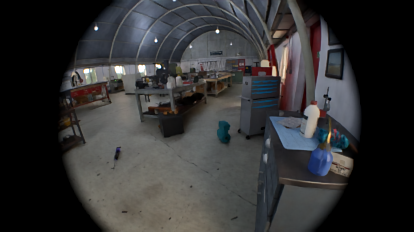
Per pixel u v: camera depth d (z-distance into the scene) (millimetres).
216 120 3392
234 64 12119
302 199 467
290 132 763
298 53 2374
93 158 1992
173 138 2588
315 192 439
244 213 1176
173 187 1497
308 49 1150
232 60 12049
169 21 9691
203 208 1246
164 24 9762
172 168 1799
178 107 3732
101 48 7270
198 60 15986
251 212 1180
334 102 1162
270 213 571
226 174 1665
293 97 2648
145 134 2788
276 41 4590
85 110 4978
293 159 543
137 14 7226
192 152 2133
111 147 2318
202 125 3126
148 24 8714
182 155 2068
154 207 1253
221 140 2355
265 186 805
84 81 7278
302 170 477
